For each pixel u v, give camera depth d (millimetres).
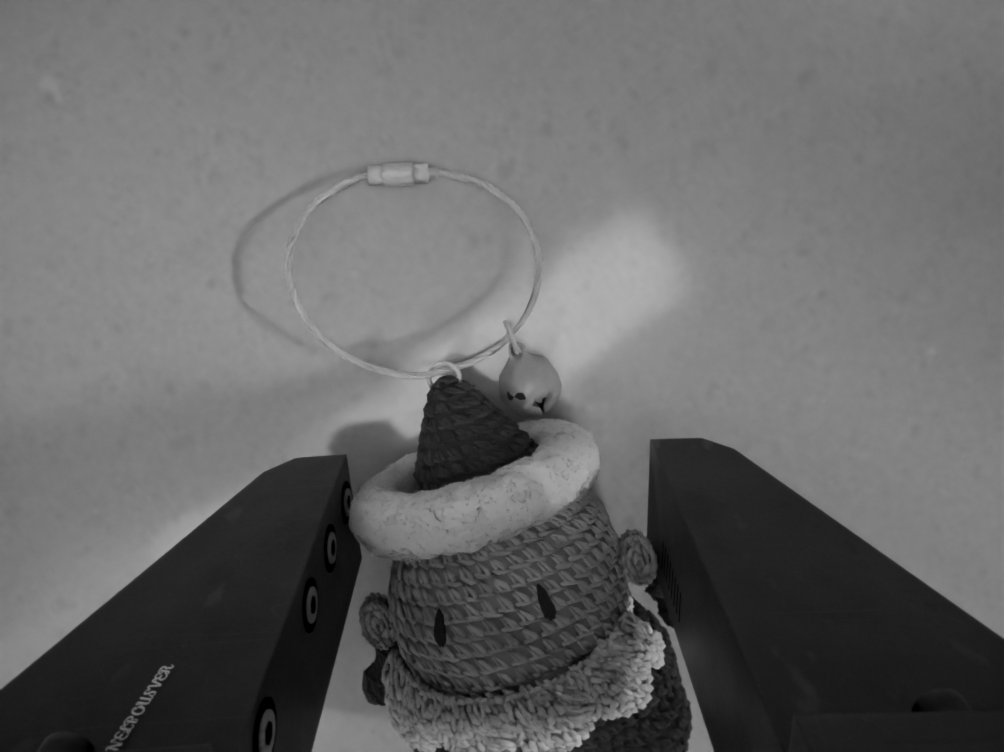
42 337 166
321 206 163
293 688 103
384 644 143
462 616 123
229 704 88
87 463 169
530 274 163
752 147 160
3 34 161
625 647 127
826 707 84
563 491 123
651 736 131
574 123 160
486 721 121
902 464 165
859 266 162
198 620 102
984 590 167
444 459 135
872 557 108
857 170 160
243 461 168
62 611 172
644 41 159
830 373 164
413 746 133
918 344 163
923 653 91
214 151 162
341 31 160
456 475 132
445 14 159
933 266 161
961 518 166
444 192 162
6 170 164
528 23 159
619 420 165
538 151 161
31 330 166
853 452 165
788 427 165
